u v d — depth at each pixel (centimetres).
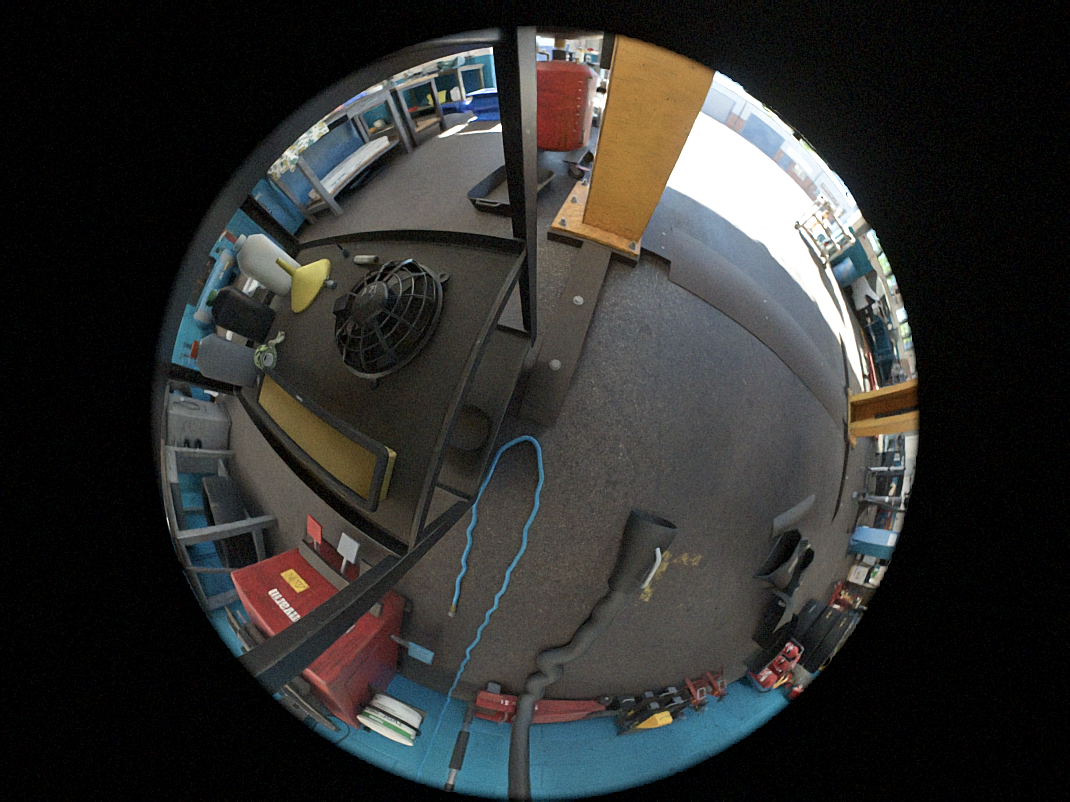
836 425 74.6
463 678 63.8
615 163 43.9
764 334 78.9
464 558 70.8
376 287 25.4
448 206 88.1
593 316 80.3
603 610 60.1
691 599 68.3
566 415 76.9
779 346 78.2
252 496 72.4
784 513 70.4
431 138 104.5
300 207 68.4
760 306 78.5
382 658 44.5
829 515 67.2
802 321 82.4
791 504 71.0
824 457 72.7
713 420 76.3
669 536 56.5
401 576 21.5
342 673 18.9
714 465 74.5
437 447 26.0
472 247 32.5
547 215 86.1
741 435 75.5
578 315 75.1
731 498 72.9
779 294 83.9
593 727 46.7
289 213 64.7
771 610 60.9
